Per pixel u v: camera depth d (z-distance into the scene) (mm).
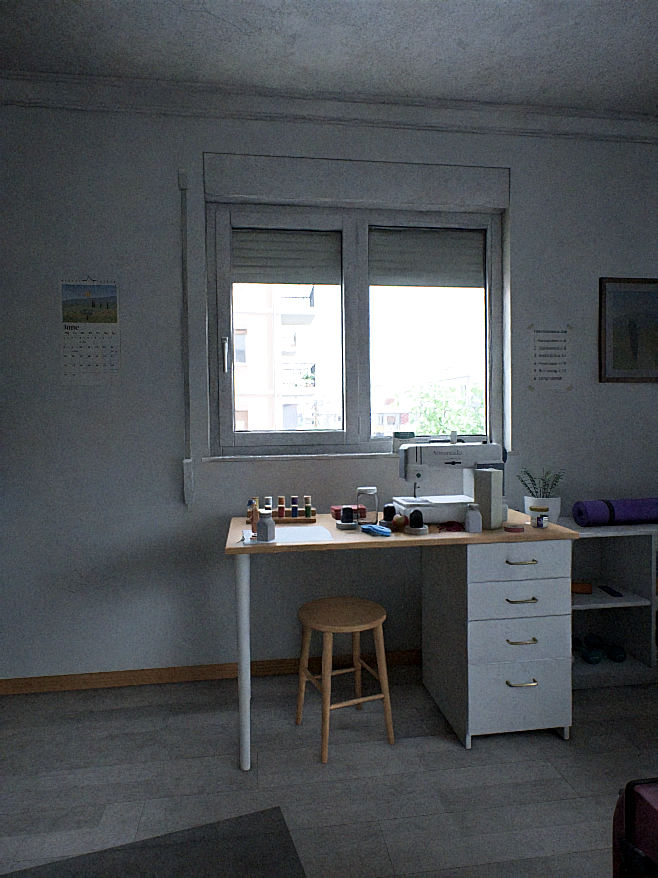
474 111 2505
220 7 1893
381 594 2568
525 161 2609
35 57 2138
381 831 1540
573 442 2679
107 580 2400
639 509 2413
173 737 2011
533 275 2629
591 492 2698
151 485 2415
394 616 2579
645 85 2371
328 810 1624
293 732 2033
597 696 2266
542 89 2390
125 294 2380
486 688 1901
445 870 1403
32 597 2360
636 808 1023
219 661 2474
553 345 2651
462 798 1668
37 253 2328
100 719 2140
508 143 2596
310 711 2179
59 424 2357
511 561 1902
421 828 1548
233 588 2475
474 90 2391
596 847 1471
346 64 2205
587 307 2671
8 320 2319
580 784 1725
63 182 2335
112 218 2365
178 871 1411
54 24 1963
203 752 1917
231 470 2460
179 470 2430
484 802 1649
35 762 1873
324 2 1876
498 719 1910
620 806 1068
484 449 2112
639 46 2120
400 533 1934
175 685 2409
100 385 2376
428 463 2083
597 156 2658
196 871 1410
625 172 2680
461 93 2411
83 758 1892
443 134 2552
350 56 2157
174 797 1689
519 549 1905
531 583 1914
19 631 2356
